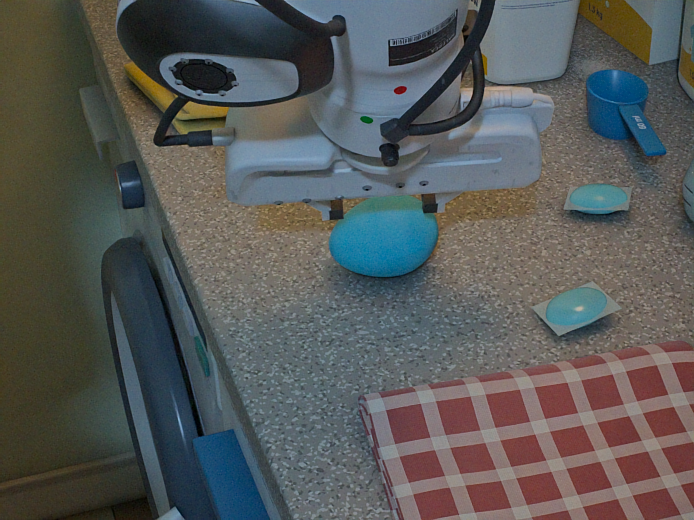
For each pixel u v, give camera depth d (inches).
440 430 30.39
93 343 70.00
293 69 24.05
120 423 73.94
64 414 72.13
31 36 58.61
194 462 48.65
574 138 41.94
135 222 56.39
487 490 28.99
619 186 39.54
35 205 63.85
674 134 42.05
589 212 37.90
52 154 62.56
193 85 24.73
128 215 58.88
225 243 37.59
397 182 31.18
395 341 33.77
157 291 51.13
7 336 67.74
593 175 40.08
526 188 39.56
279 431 31.12
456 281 35.81
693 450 29.75
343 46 24.16
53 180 63.41
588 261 36.40
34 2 57.70
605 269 36.07
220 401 41.56
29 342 68.47
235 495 36.96
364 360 33.19
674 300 34.83
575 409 30.85
